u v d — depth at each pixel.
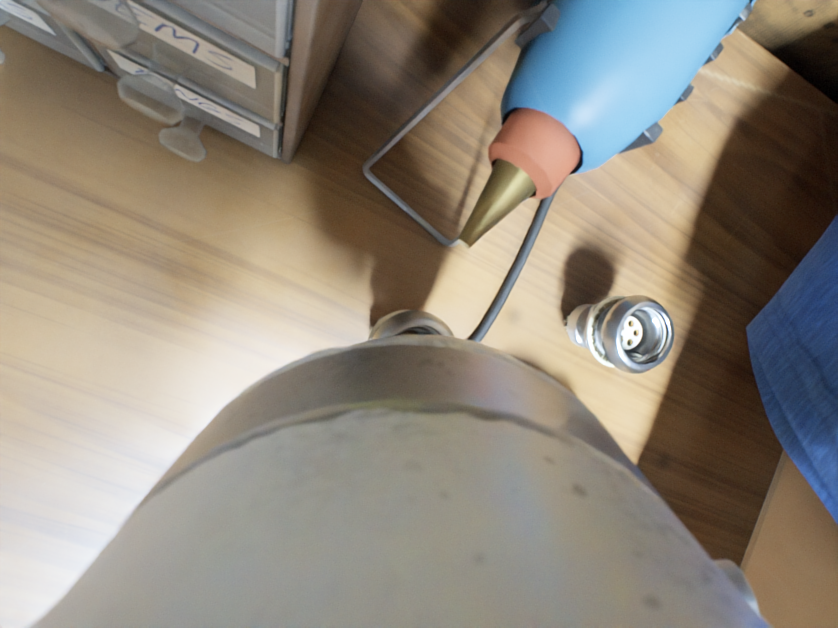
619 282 0.251
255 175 0.201
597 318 0.209
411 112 0.217
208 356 0.201
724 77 0.261
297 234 0.207
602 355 0.210
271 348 0.207
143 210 0.191
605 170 0.245
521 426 0.052
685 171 0.258
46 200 0.182
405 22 0.213
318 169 0.208
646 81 0.099
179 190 0.194
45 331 0.185
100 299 0.189
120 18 0.120
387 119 0.214
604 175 0.245
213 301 0.200
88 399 0.190
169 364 0.197
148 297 0.193
